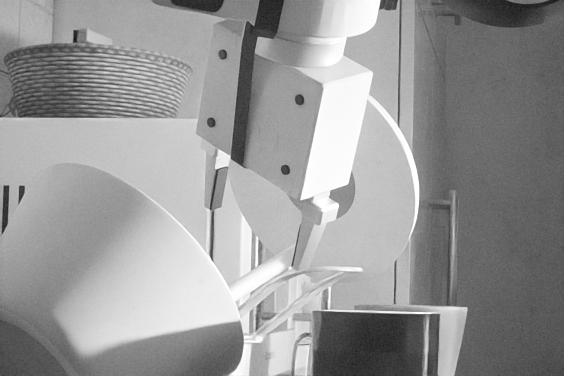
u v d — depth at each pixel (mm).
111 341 920
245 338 1119
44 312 915
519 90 2784
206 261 945
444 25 2702
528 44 2788
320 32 786
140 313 928
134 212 941
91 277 924
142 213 941
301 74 807
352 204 1192
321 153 826
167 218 941
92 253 930
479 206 2778
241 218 1353
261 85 831
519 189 2769
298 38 800
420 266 2109
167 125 1371
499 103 2788
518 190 2769
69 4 1996
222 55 846
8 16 1820
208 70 861
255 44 815
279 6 777
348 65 827
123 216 940
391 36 1922
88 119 1385
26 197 995
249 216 1263
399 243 1177
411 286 1933
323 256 1229
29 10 1899
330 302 1651
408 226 1166
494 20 714
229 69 847
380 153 1158
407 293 1893
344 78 810
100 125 1382
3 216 1389
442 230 2721
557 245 2749
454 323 1361
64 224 944
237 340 977
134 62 1447
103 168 1378
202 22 1964
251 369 1402
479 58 2801
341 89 810
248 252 1378
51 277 925
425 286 2236
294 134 821
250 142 849
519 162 2773
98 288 922
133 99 1459
